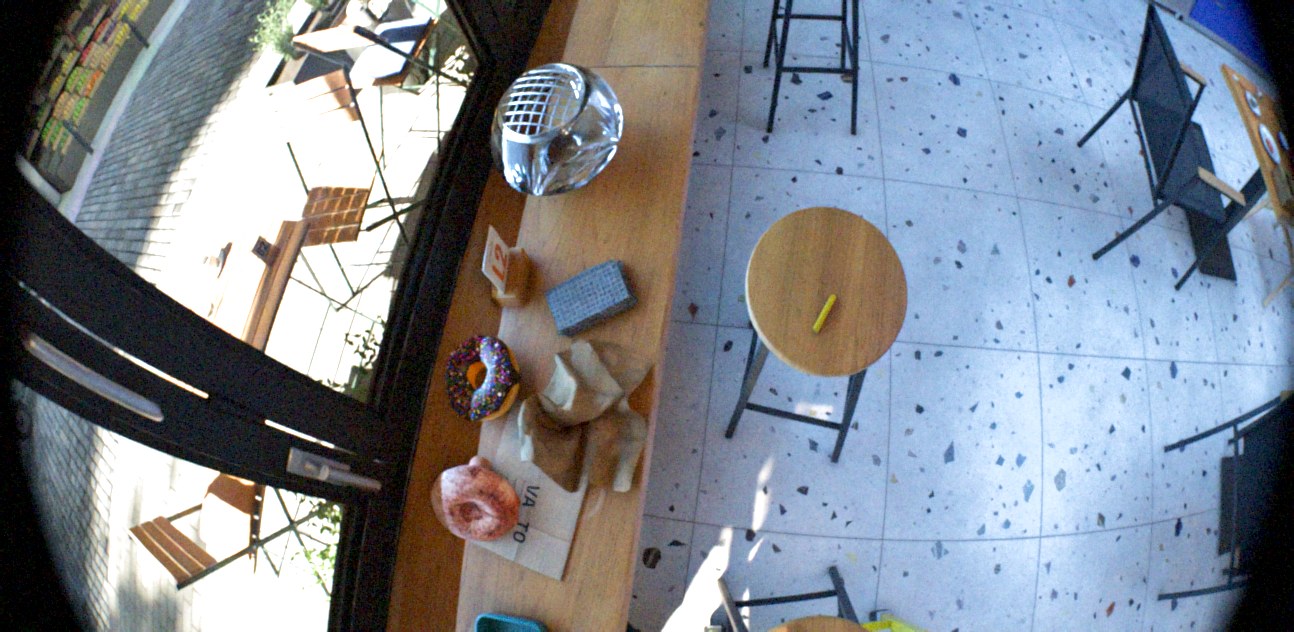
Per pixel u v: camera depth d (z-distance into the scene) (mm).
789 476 1556
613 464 607
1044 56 2011
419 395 681
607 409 633
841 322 948
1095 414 1408
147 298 268
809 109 2057
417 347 661
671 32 863
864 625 1178
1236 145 1614
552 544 579
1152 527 1185
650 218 726
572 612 549
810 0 2313
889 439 1542
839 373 917
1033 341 1557
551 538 582
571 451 580
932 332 1642
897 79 2058
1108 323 1510
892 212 1829
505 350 636
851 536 1453
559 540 580
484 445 641
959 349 1603
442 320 719
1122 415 1376
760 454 1597
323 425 485
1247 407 1170
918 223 1797
